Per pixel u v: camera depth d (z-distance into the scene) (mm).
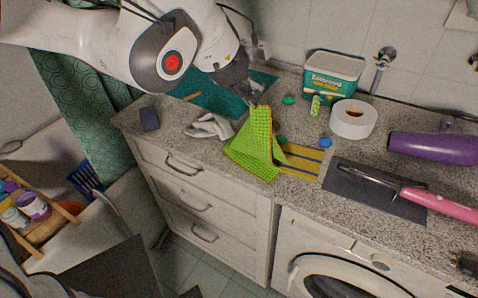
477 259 543
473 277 518
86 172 1656
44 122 1428
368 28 845
